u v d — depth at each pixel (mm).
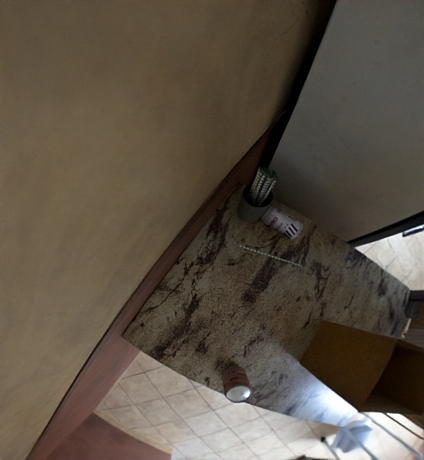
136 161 154
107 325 320
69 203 115
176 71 109
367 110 265
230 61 145
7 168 58
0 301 83
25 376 124
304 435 895
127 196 175
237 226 540
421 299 398
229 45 121
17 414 109
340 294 476
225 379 356
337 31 143
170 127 160
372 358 218
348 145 385
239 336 447
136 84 93
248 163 561
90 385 430
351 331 319
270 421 986
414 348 228
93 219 149
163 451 801
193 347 437
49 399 198
